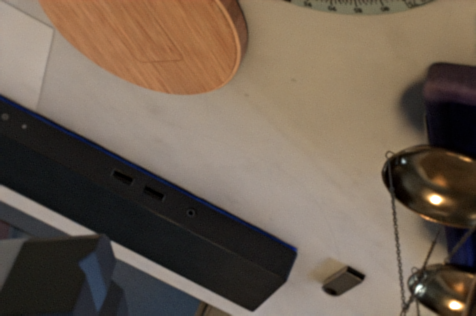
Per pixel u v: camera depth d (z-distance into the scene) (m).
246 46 0.399
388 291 0.542
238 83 0.429
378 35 0.364
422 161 0.368
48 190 0.557
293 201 0.499
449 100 0.359
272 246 0.536
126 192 0.525
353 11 0.350
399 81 0.382
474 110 0.372
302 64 0.398
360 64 0.383
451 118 0.371
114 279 2.900
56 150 0.523
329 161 0.452
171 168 0.523
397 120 0.404
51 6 0.416
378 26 0.360
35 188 0.562
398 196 0.380
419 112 0.394
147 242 0.564
